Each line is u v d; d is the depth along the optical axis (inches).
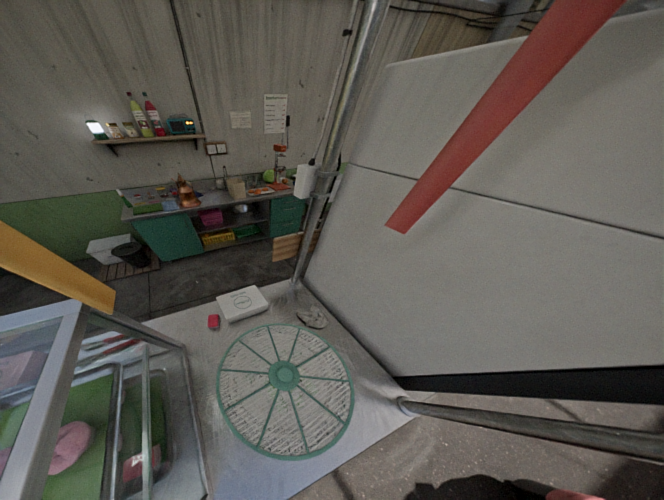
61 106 48.95
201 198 70.20
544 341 9.96
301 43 55.42
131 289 72.63
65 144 54.93
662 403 7.72
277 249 23.84
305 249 24.32
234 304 26.58
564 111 7.01
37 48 41.21
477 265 11.16
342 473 34.82
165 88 52.98
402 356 19.83
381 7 8.62
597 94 6.40
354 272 21.16
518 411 41.29
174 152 66.35
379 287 18.75
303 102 68.06
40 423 6.36
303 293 31.05
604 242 7.36
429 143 10.83
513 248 9.58
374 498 32.52
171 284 74.30
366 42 9.51
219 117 62.80
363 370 21.73
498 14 67.03
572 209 7.68
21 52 40.92
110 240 79.95
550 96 7.13
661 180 6.08
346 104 11.64
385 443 37.82
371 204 15.76
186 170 72.63
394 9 56.63
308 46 56.48
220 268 81.30
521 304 10.16
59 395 7.22
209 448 16.95
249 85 58.91
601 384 8.92
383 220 15.38
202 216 75.60
